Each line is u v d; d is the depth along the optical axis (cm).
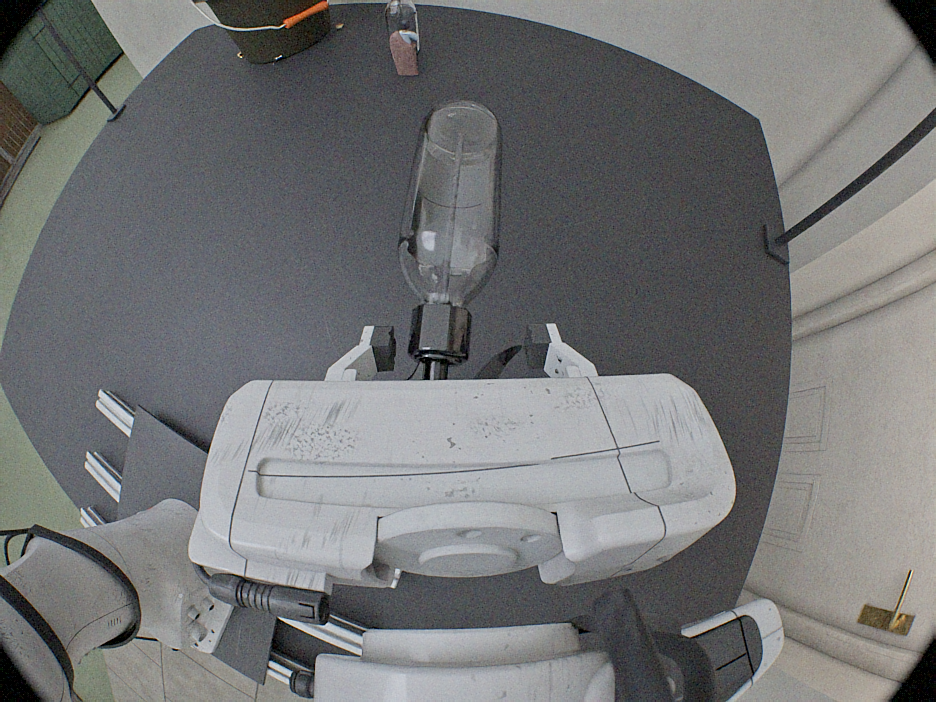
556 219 45.5
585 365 15.6
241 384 39.8
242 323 41.5
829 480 56.8
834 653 25.3
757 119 55.6
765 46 40.7
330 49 55.0
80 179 49.4
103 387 38.7
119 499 31.8
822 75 35.9
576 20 59.9
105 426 37.3
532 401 13.1
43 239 45.6
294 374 40.3
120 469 36.1
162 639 21.2
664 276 44.2
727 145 51.8
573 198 46.5
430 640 6.2
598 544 8.3
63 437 36.1
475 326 42.0
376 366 17.7
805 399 75.8
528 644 6.2
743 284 44.6
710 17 42.6
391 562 10.8
